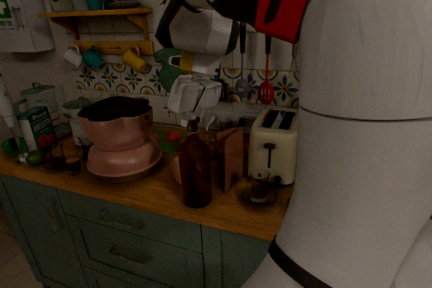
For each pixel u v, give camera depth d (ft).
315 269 0.744
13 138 4.120
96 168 3.261
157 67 4.565
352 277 0.708
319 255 0.745
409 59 0.561
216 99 2.782
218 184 3.259
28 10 4.660
